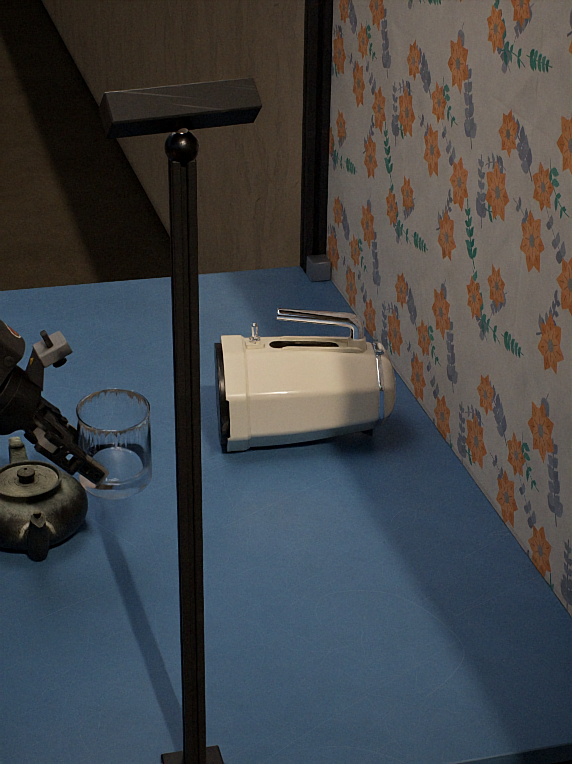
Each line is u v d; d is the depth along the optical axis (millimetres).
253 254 3548
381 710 1520
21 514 1740
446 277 1977
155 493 1908
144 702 1526
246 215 3577
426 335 2086
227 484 1931
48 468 1811
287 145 3117
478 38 1775
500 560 1777
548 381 1671
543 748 1472
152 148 4840
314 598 1700
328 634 1637
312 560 1771
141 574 1739
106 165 5363
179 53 4195
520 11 1642
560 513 1675
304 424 1955
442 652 1610
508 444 1814
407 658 1600
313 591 1712
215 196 3918
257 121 3358
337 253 2515
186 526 1276
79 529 1827
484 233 1821
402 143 2105
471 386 1924
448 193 1936
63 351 1570
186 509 1268
